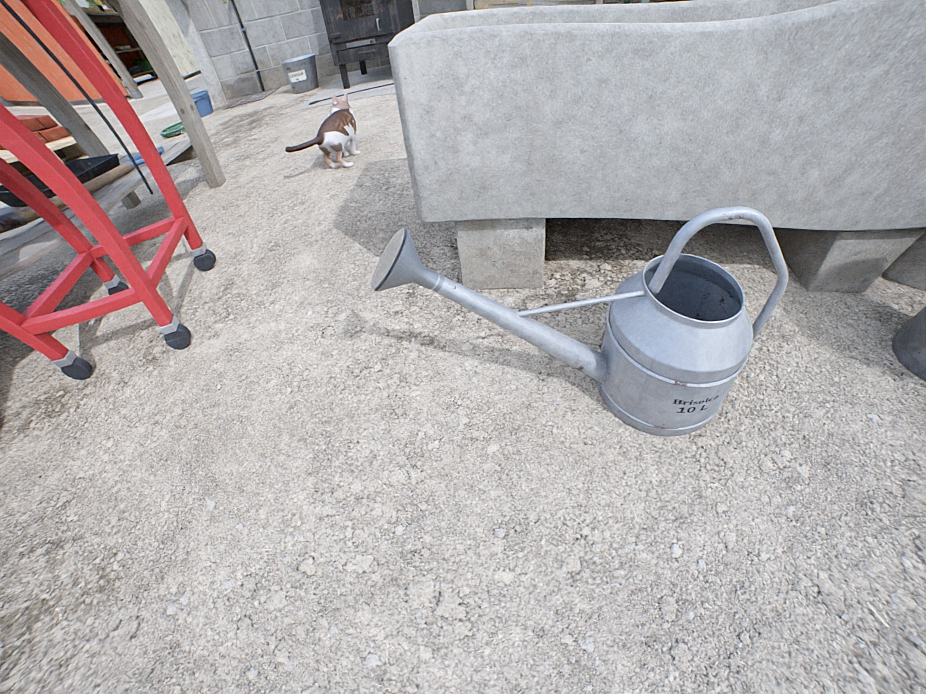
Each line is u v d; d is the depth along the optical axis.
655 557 0.550
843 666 0.426
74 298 1.206
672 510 0.594
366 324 0.929
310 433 0.752
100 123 3.757
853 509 0.541
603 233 1.085
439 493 0.657
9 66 1.298
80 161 1.400
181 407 0.818
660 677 0.438
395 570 0.578
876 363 0.719
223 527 0.632
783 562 0.507
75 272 0.929
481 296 0.592
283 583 0.567
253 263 1.158
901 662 0.428
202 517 0.645
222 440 0.754
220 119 2.742
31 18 4.349
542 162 0.695
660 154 0.657
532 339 0.635
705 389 0.578
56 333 1.074
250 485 0.686
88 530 0.631
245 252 1.209
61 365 0.853
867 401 0.664
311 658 0.490
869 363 0.721
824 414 0.659
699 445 0.660
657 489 0.621
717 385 0.576
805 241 0.868
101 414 0.824
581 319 0.880
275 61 3.086
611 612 0.507
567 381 0.779
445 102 0.622
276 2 2.732
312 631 0.517
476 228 0.844
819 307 0.843
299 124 2.140
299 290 1.040
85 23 4.265
